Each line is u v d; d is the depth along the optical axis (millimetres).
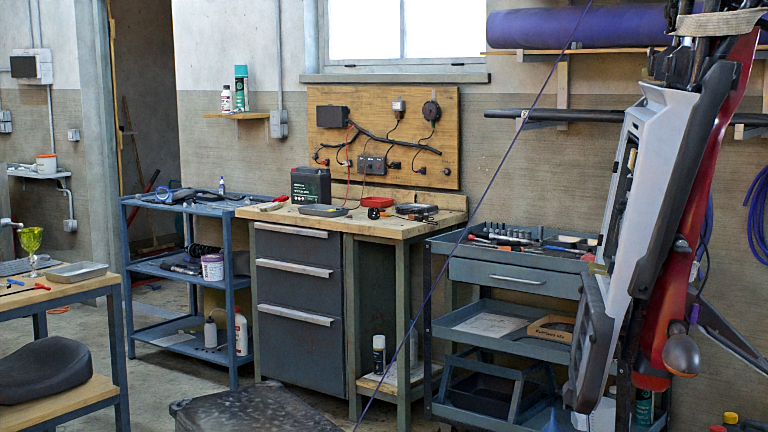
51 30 5339
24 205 5830
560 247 3222
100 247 5463
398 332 3427
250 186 4464
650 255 1321
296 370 3788
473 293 3718
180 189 4661
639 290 1354
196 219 4764
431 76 3655
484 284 3123
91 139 5338
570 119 3084
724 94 1260
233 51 4394
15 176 5846
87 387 2743
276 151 4313
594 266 1586
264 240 3791
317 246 3602
